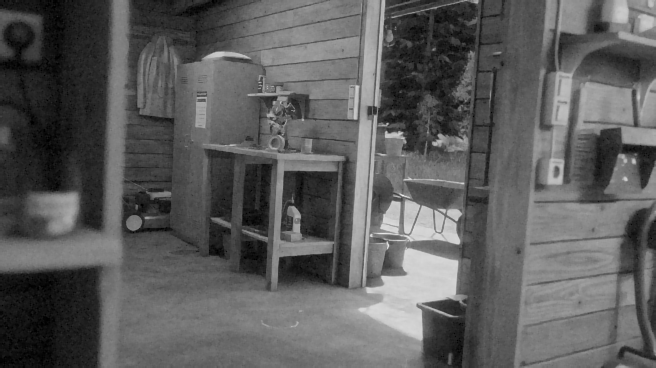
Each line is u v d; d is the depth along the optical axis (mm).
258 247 5105
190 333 3076
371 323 3417
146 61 5995
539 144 1802
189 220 5294
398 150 7154
